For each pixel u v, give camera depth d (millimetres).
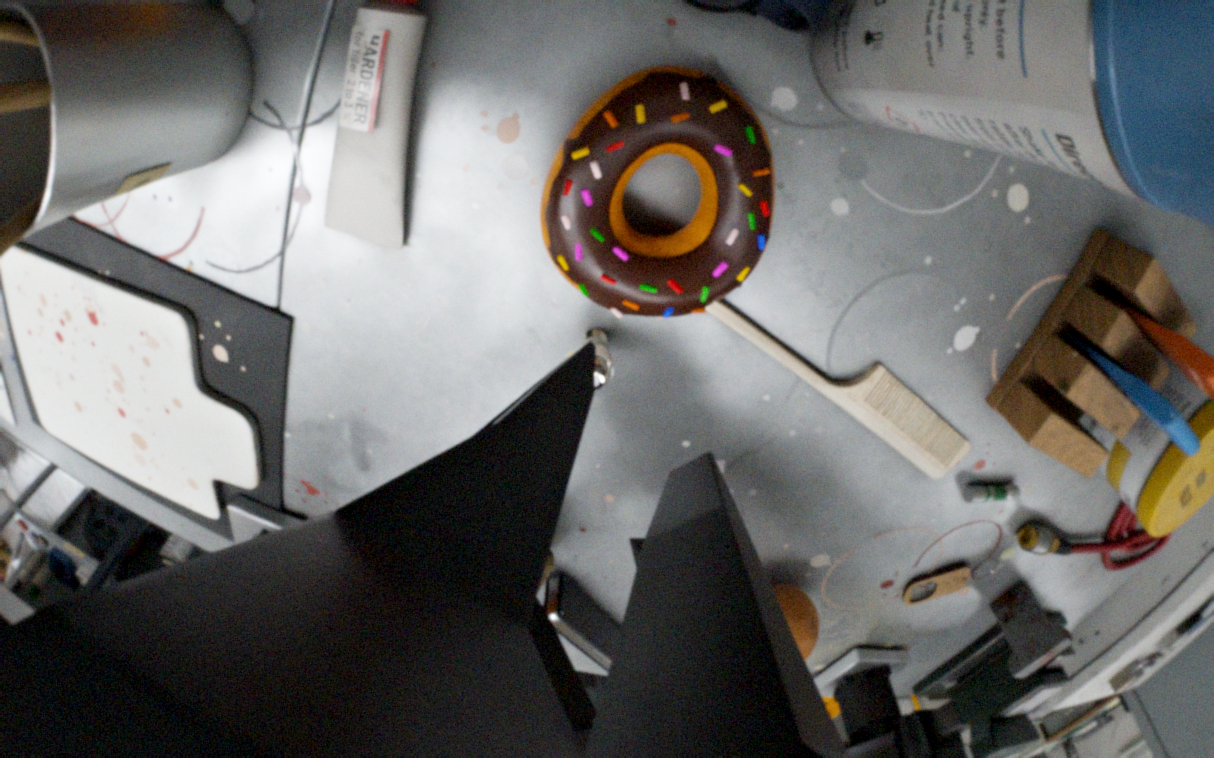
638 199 214
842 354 256
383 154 185
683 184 211
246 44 163
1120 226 207
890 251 225
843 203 212
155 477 293
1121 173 63
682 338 251
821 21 163
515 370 260
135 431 269
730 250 188
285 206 209
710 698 63
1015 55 72
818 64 173
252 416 269
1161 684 586
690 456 291
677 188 212
